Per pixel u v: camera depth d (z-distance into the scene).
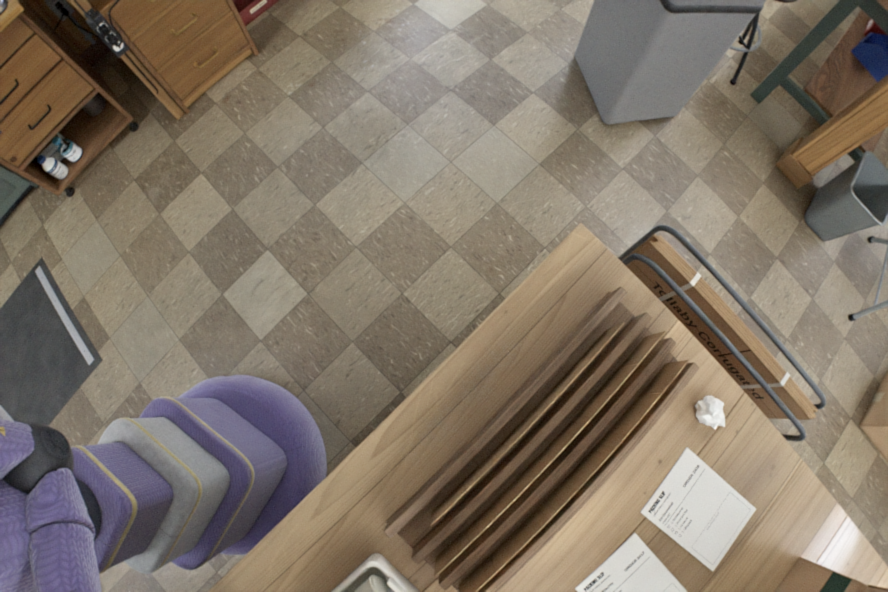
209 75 1.556
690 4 0.991
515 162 1.579
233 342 1.462
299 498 1.217
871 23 1.490
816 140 1.368
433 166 1.573
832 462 1.397
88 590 0.325
